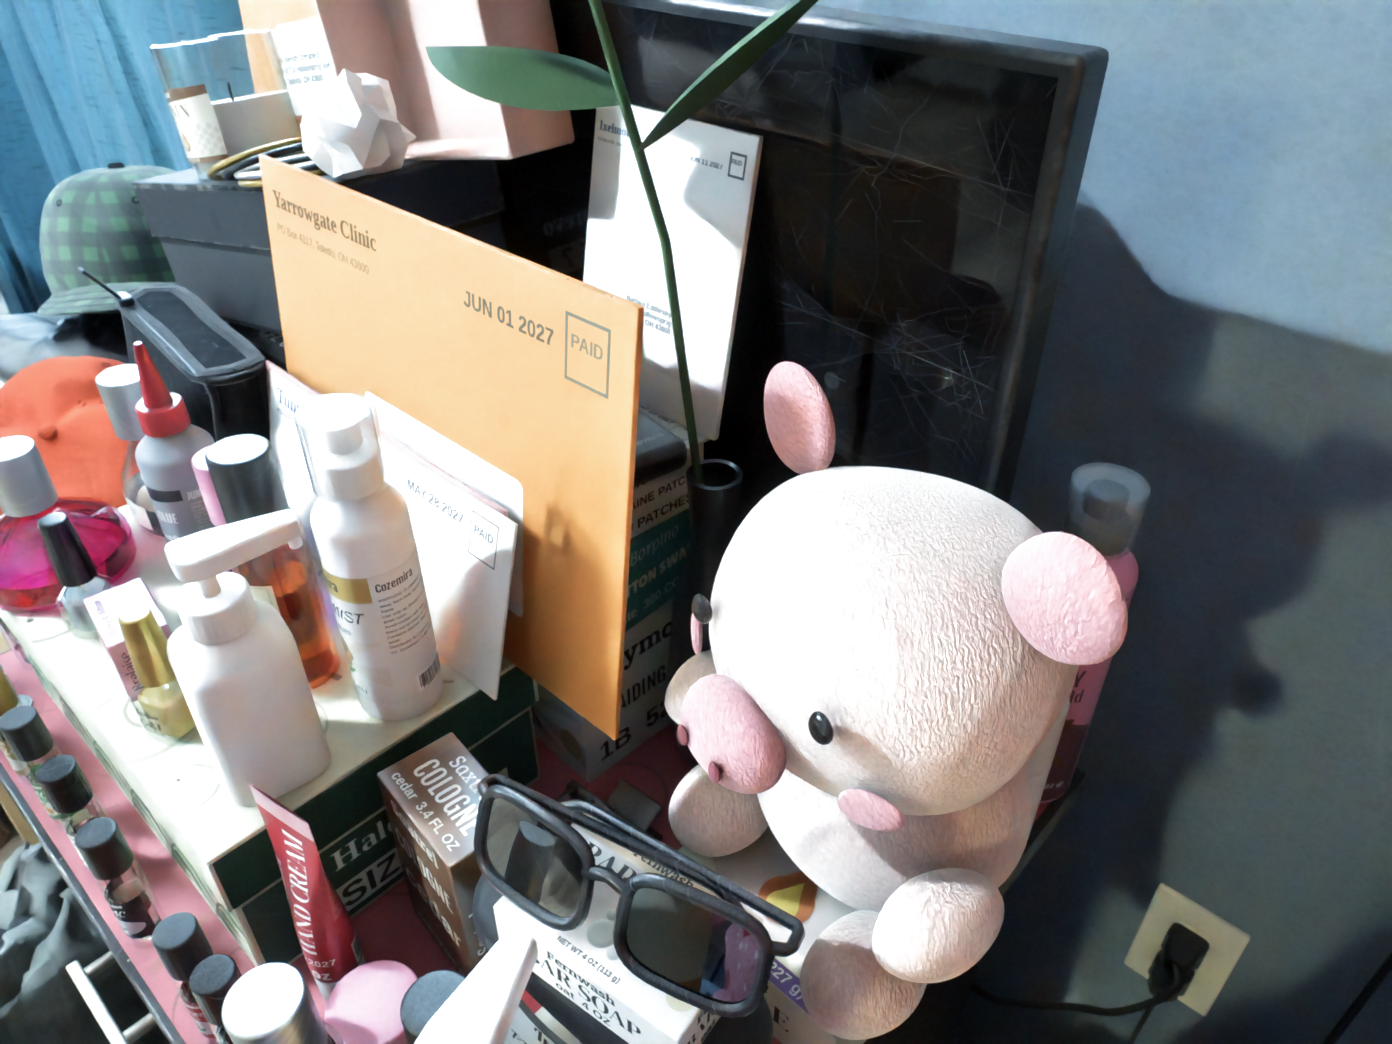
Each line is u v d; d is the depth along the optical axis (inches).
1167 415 24.88
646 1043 14.56
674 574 23.53
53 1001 36.24
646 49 19.46
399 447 21.60
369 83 20.74
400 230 19.29
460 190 23.49
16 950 36.02
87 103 45.32
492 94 16.48
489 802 15.33
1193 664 27.41
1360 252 20.58
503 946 12.15
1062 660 13.44
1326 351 21.81
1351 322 21.24
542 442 18.41
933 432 18.69
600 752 24.33
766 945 13.42
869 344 18.83
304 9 25.95
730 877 20.40
